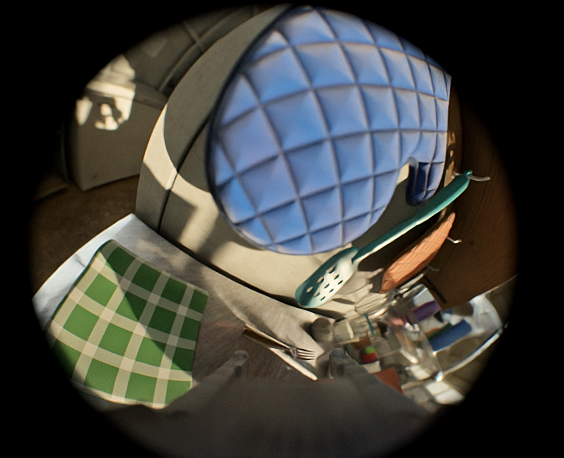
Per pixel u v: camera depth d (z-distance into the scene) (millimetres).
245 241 144
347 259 111
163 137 53
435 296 181
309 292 117
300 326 241
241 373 64
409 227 78
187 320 86
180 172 81
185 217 116
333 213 56
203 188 96
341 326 369
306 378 140
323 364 202
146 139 440
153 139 50
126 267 58
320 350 235
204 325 102
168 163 70
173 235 133
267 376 105
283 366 134
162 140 54
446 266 126
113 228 60
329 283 123
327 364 213
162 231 127
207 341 92
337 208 54
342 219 59
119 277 51
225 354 95
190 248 151
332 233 65
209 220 121
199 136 63
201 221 122
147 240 95
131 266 62
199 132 62
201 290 121
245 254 160
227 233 135
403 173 74
